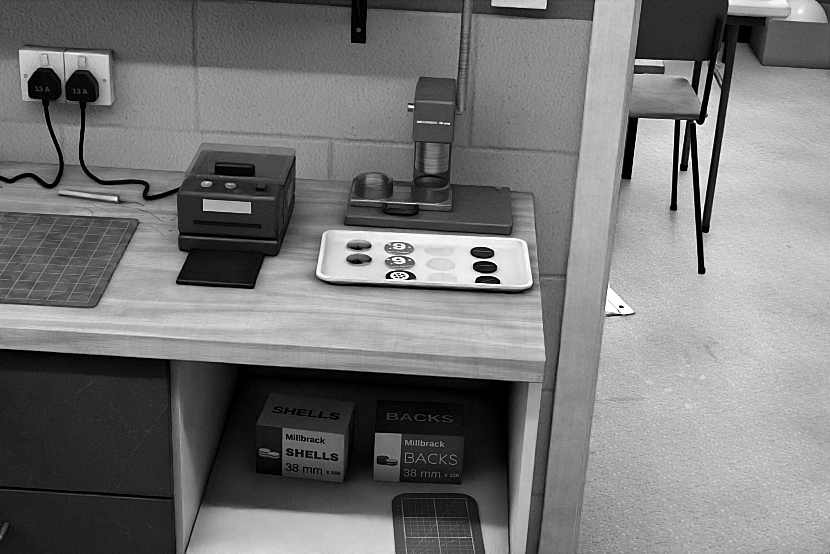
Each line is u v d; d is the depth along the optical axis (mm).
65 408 1926
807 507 3037
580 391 2503
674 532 2933
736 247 4265
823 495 3082
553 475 2581
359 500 2188
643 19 3778
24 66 2274
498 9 2230
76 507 1996
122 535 2013
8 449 1959
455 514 2162
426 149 2183
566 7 2224
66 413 1929
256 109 2321
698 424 3327
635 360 3596
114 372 1898
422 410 2265
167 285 1981
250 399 2445
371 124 2322
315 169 2361
